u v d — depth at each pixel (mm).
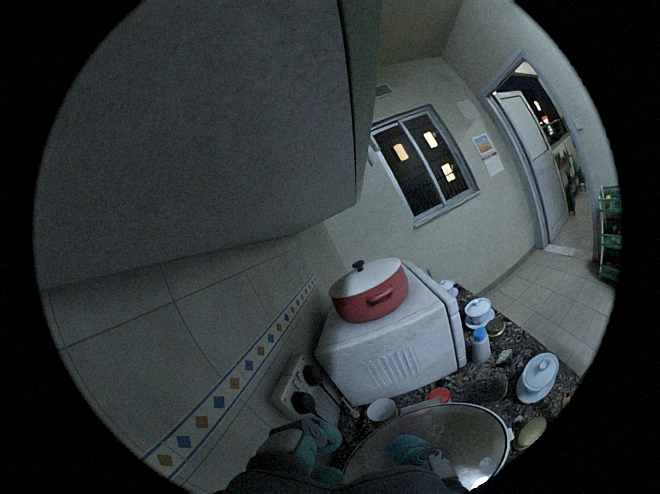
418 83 1454
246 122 75
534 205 1173
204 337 204
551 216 1052
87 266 55
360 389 358
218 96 50
